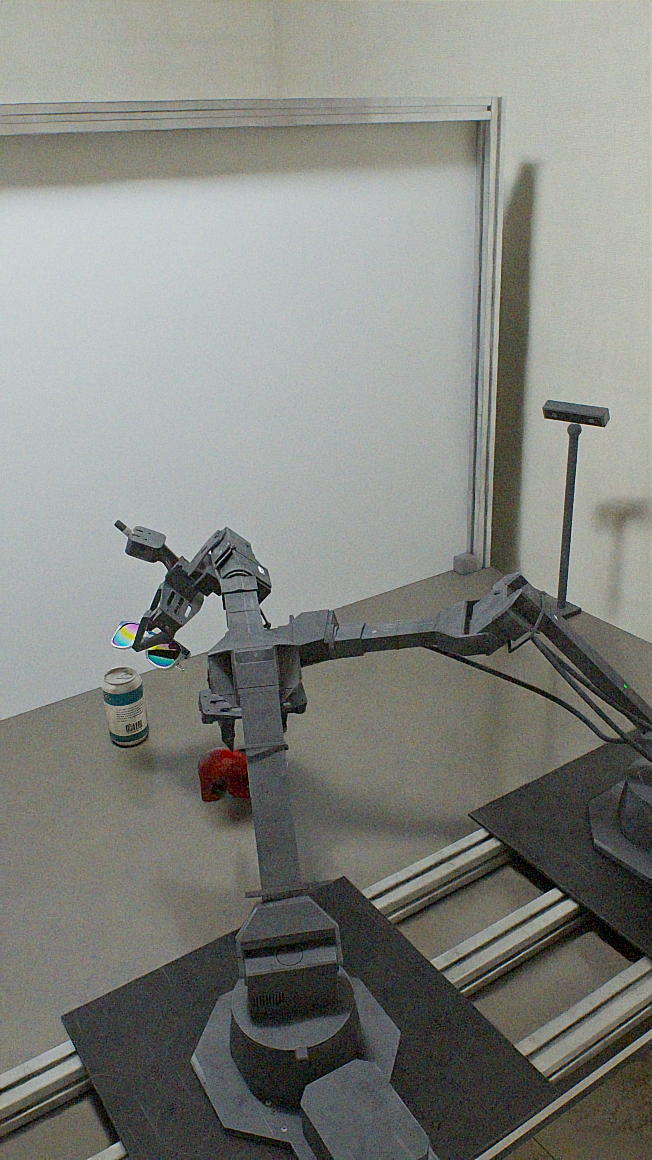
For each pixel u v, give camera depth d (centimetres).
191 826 138.4
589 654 116.5
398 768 149.3
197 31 240.6
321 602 198.0
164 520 170.7
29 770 152.3
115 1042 99.7
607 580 208.5
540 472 216.3
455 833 134.9
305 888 93.1
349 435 187.4
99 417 157.3
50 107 133.3
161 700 170.2
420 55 211.0
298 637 122.9
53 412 152.7
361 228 172.9
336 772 149.0
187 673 178.5
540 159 191.9
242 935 91.3
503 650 182.1
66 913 123.3
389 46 218.3
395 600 203.4
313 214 166.5
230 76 249.6
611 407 194.5
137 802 143.9
